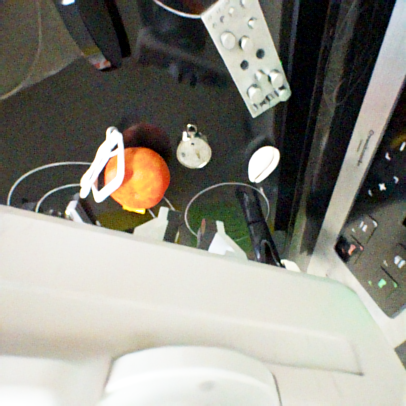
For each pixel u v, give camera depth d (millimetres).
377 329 113
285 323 97
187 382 59
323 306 114
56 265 84
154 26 235
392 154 192
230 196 403
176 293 91
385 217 217
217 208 421
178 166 352
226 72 269
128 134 311
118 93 276
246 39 216
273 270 124
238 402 67
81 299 79
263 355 84
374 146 210
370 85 198
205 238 156
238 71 248
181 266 104
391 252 219
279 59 265
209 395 64
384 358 98
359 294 285
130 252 101
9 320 67
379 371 92
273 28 244
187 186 380
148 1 222
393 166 195
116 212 407
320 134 329
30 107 278
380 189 213
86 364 58
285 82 260
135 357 62
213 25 218
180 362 59
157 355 61
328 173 345
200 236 162
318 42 256
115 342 71
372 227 234
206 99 288
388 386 87
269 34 228
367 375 89
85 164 337
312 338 98
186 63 260
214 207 418
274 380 75
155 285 91
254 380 63
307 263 488
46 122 292
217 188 388
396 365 98
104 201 388
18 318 68
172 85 274
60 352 59
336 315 111
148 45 246
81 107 283
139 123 302
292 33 249
